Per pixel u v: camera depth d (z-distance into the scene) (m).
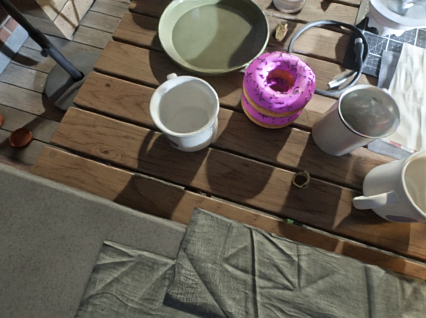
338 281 0.224
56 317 0.216
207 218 0.242
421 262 0.949
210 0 0.385
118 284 0.222
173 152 0.309
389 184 0.240
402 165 0.228
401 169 0.226
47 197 0.250
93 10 1.362
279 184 0.297
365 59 0.346
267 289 0.220
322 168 0.304
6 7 0.736
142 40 0.368
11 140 1.087
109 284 0.222
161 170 0.301
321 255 0.232
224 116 0.327
